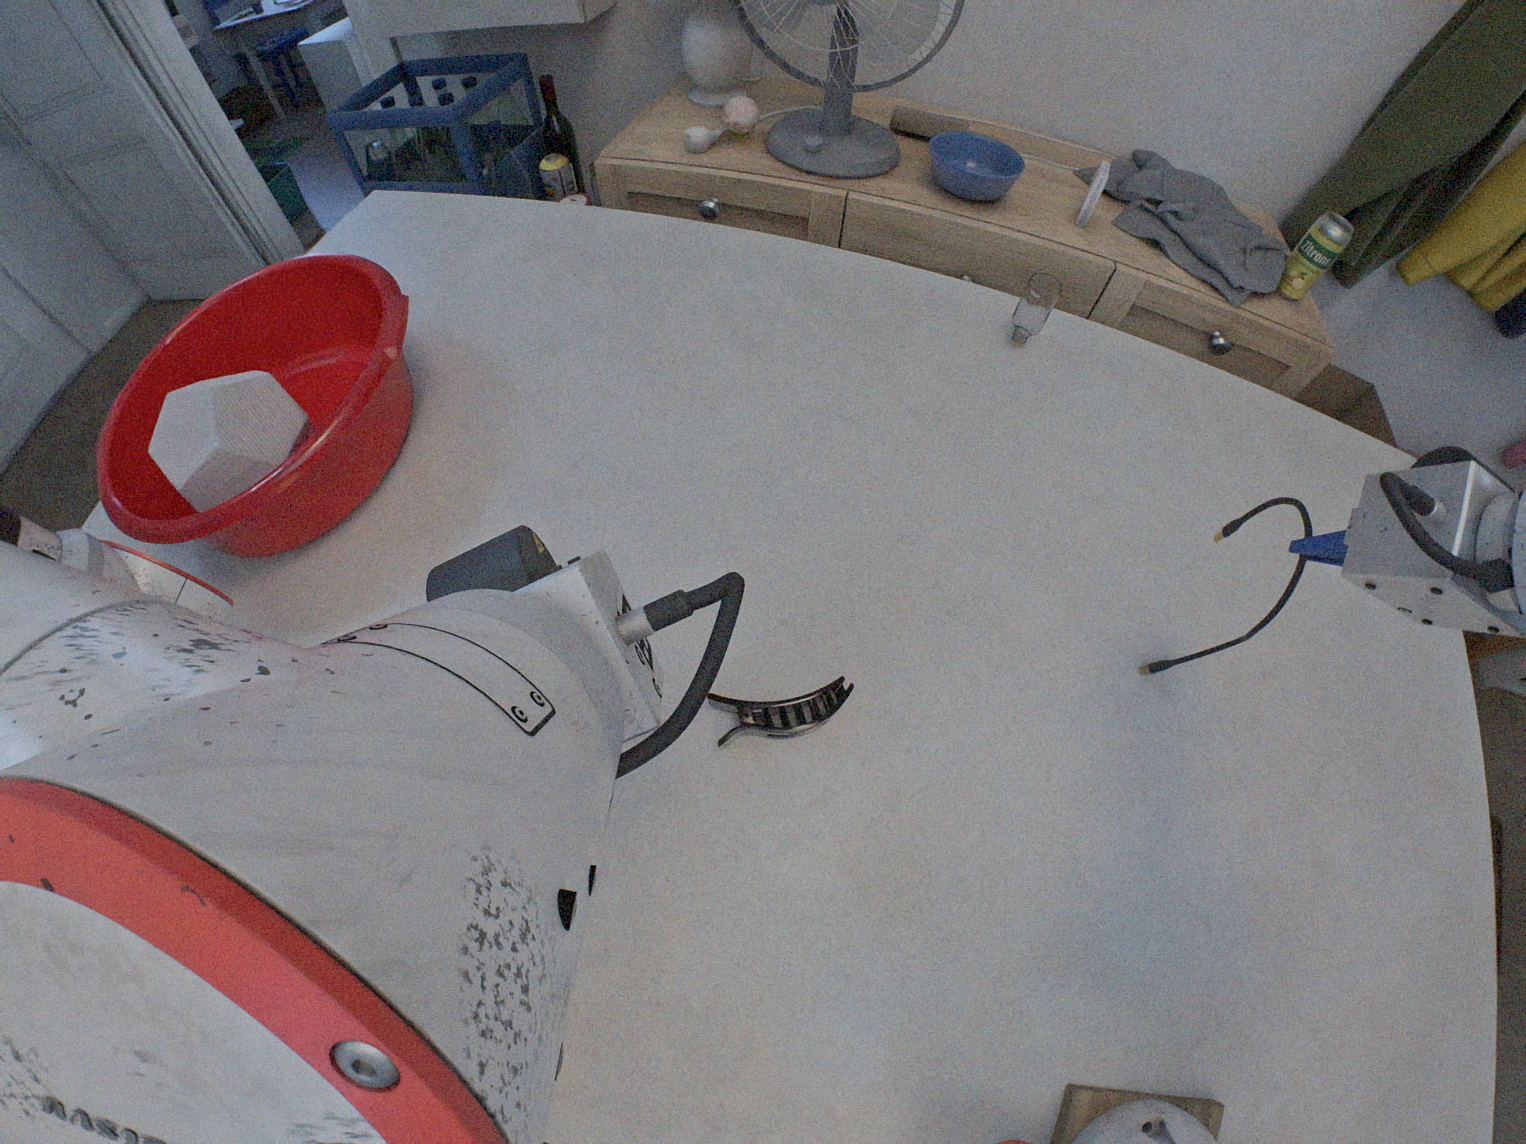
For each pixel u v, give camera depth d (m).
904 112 0.822
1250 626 0.500
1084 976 0.369
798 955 0.391
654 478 0.586
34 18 0.901
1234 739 0.449
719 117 0.884
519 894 0.062
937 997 0.371
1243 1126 0.290
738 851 0.429
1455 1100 0.258
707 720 0.478
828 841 0.431
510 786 0.076
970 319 0.694
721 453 0.599
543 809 0.080
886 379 0.645
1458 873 0.357
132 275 1.938
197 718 0.050
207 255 1.805
